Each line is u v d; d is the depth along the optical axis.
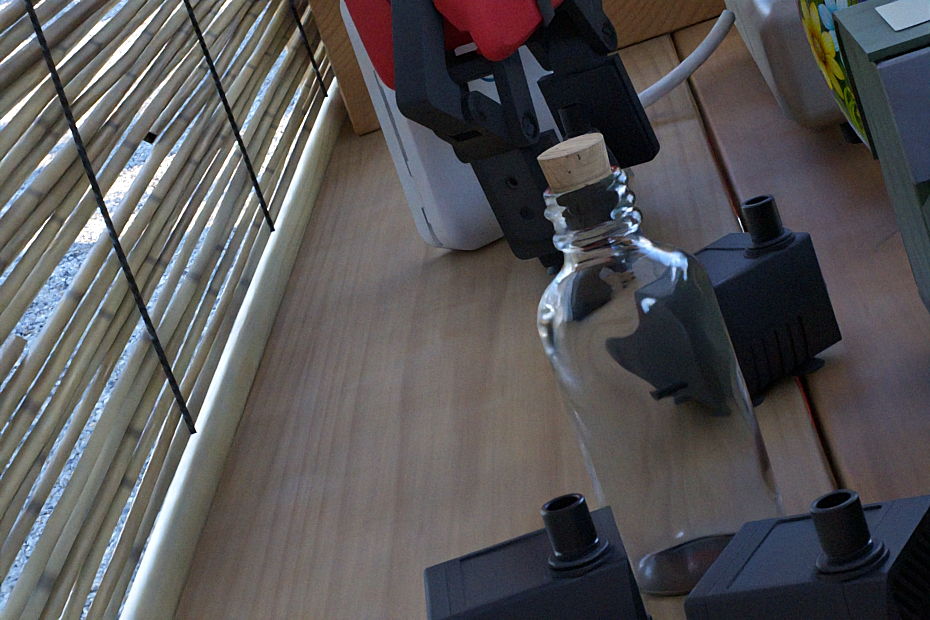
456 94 0.823
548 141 0.847
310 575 0.669
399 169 0.957
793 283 0.680
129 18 0.874
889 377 0.662
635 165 0.914
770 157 0.940
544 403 0.744
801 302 0.681
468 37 0.845
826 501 0.460
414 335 0.869
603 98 0.904
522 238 0.861
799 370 0.689
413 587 0.634
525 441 0.716
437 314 0.886
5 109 0.680
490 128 0.832
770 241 0.680
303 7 1.354
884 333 0.698
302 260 1.046
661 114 1.081
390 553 0.664
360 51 0.944
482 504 0.677
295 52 1.260
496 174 0.853
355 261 1.010
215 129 0.975
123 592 0.638
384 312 0.914
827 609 0.457
